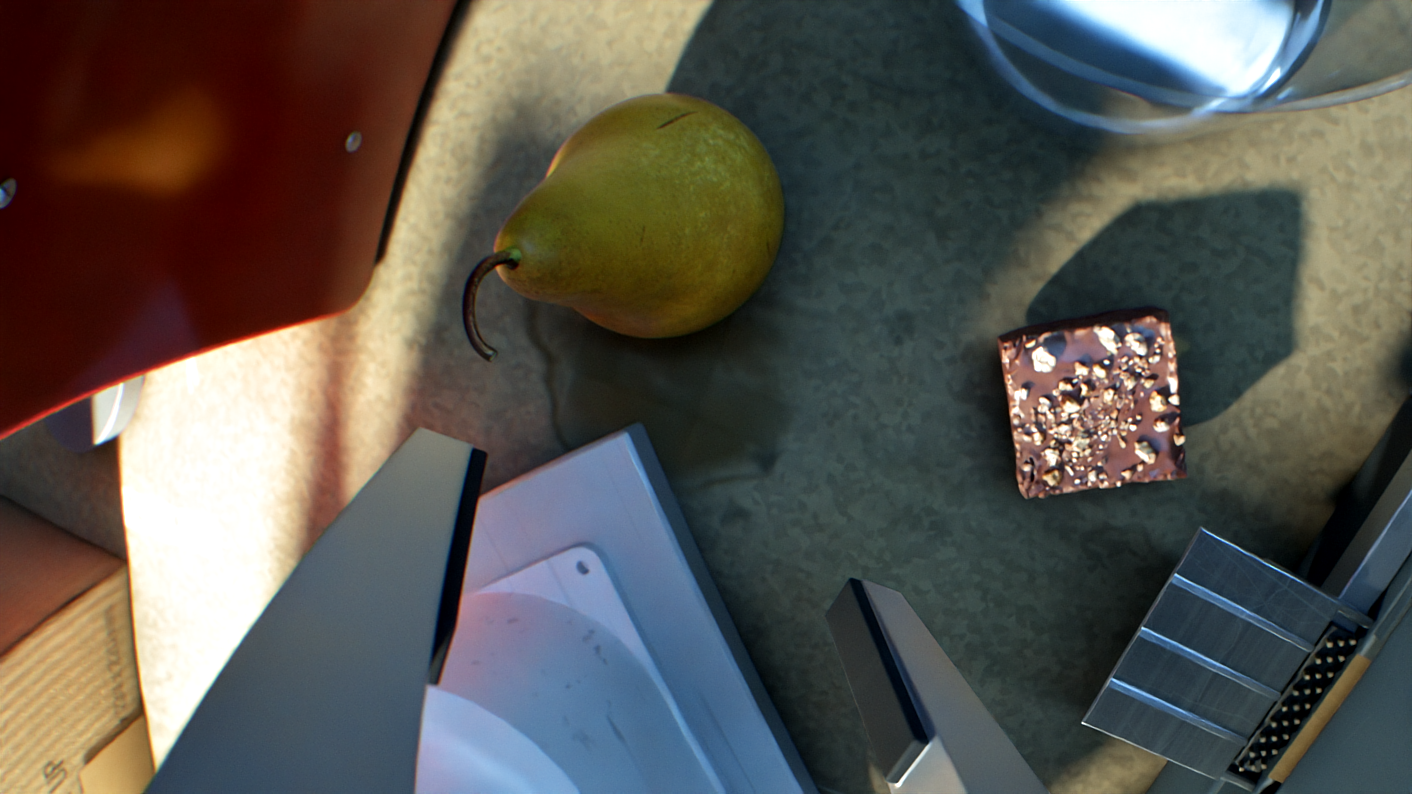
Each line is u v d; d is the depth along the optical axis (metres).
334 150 0.165
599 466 0.258
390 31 0.153
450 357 0.245
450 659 0.230
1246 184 0.238
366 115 0.169
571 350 0.251
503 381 0.253
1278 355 0.269
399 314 0.233
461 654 0.233
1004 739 0.107
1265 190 0.239
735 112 0.215
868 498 0.289
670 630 0.292
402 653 0.054
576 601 0.278
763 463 0.279
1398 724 0.220
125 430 0.228
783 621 0.311
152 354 0.134
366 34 0.145
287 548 0.273
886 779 0.100
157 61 0.075
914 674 0.105
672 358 0.256
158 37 0.069
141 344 0.128
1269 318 0.262
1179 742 0.264
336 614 0.052
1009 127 0.226
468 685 0.224
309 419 0.247
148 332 0.129
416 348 0.241
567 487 0.261
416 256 0.223
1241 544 0.305
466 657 0.233
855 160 0.228
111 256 0.100
